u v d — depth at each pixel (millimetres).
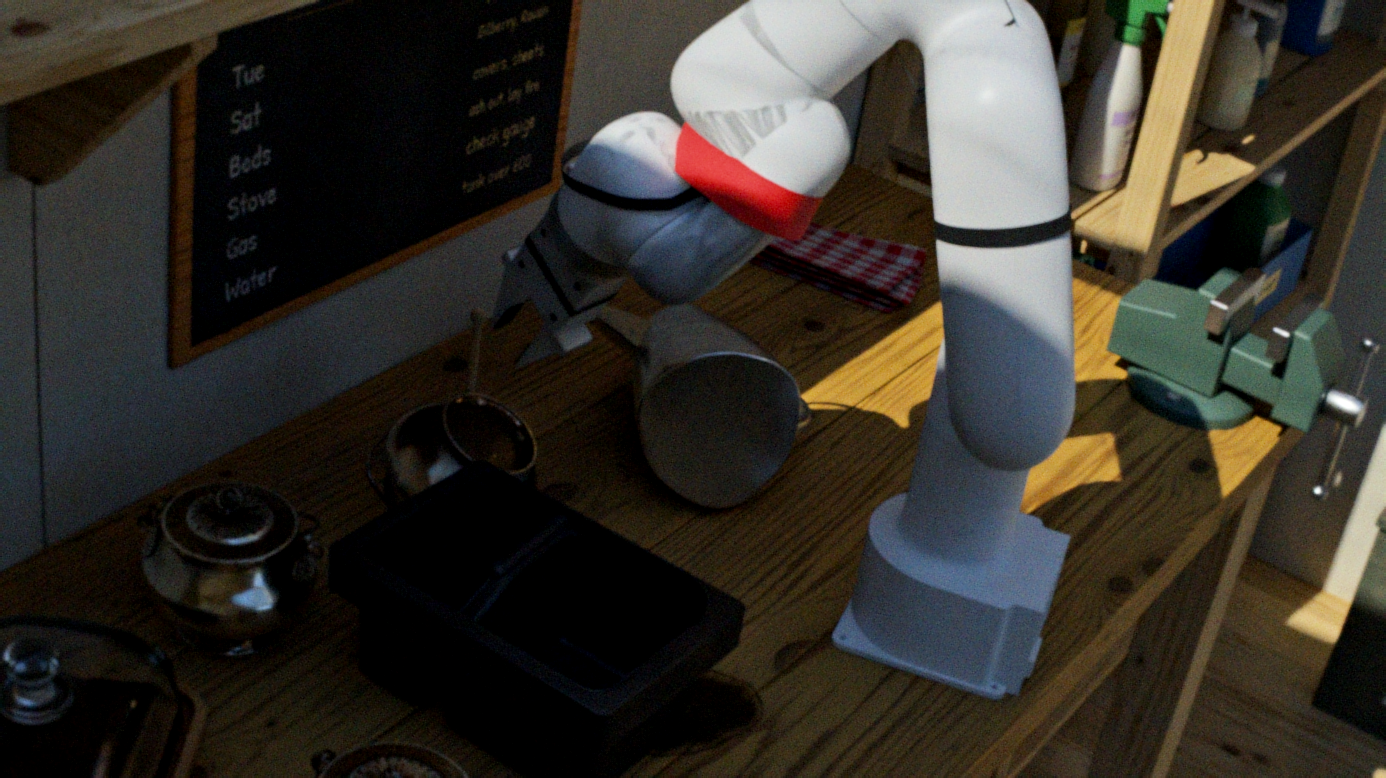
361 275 1590
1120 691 2113
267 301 1505
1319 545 3202
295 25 1405
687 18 1855
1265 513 3240
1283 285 2879
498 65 1627
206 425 1517
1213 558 1990
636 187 1284
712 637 1277
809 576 1520
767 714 1377
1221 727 2883
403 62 1524
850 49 1233
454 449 1425
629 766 1298
